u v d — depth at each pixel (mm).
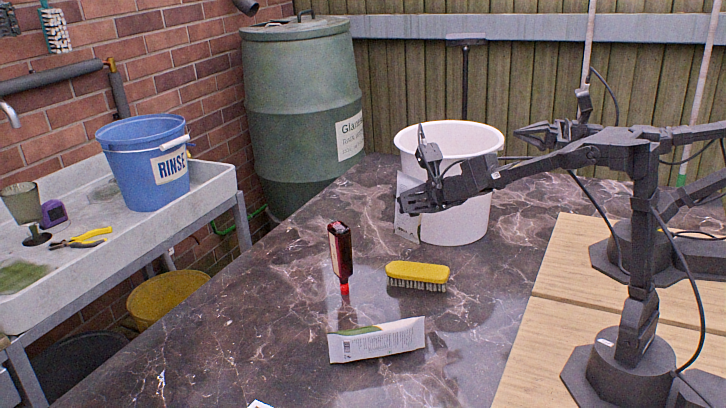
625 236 1186
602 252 1266
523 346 1008
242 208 1622
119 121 1547
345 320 1139
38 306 1061
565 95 2351
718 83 2082
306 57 2049
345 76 2171
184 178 1528
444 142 1501
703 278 1154
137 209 1495
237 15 2366
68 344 1471
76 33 1689
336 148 2230
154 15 1956
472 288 1213
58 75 1600
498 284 1221
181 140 1441
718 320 1037
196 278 1748
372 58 2681
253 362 1039
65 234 1405
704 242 1194
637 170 738
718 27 1941
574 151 765
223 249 2504
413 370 993
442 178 1089
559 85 2347
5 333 1035
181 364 1046
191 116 2198
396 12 2521
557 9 2214
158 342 1111
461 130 1477
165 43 2021
